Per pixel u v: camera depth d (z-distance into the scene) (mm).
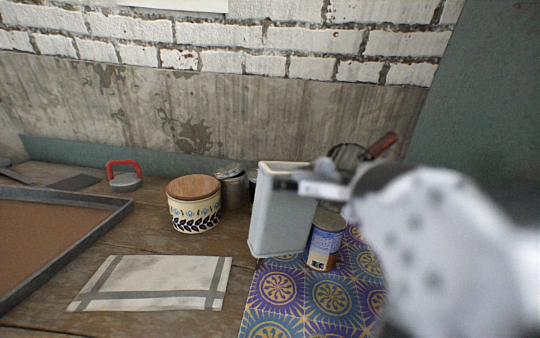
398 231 90
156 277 426
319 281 444
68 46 667
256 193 393
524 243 53
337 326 370
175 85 665
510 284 54
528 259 52
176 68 646
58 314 365
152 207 627
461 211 68
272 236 396
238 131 699
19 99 764
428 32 529
